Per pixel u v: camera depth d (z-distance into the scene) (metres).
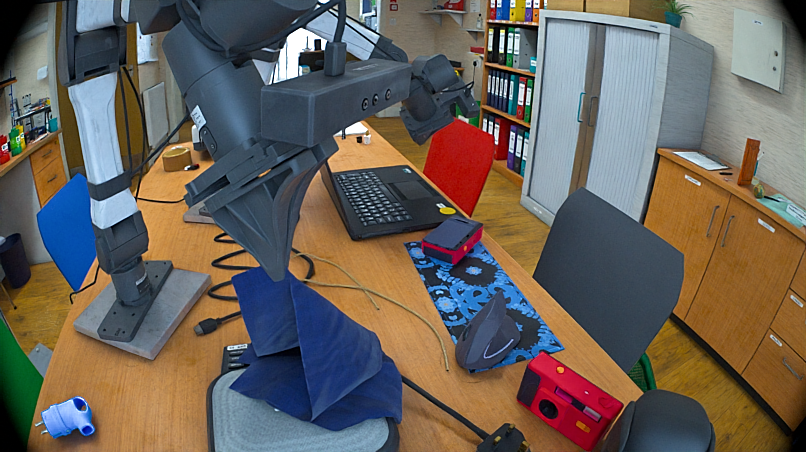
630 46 1.550
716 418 1.058
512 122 3.127
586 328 0.778
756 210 1.066
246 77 0.235
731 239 1.206
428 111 0.814
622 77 1.660
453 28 4.141
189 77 0.221
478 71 3.837
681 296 1.496
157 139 3.436
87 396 0.354
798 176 1.102
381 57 0.707
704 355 1.374
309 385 0.328
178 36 0.210
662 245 0.633
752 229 1.095
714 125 1.573
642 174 1.653
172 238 0.721
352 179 0.969
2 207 1.491
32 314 1.361
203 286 0.576
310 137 0.172
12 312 1.323
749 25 1.096
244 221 0.276
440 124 0.855
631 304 0.681
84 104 0.336
